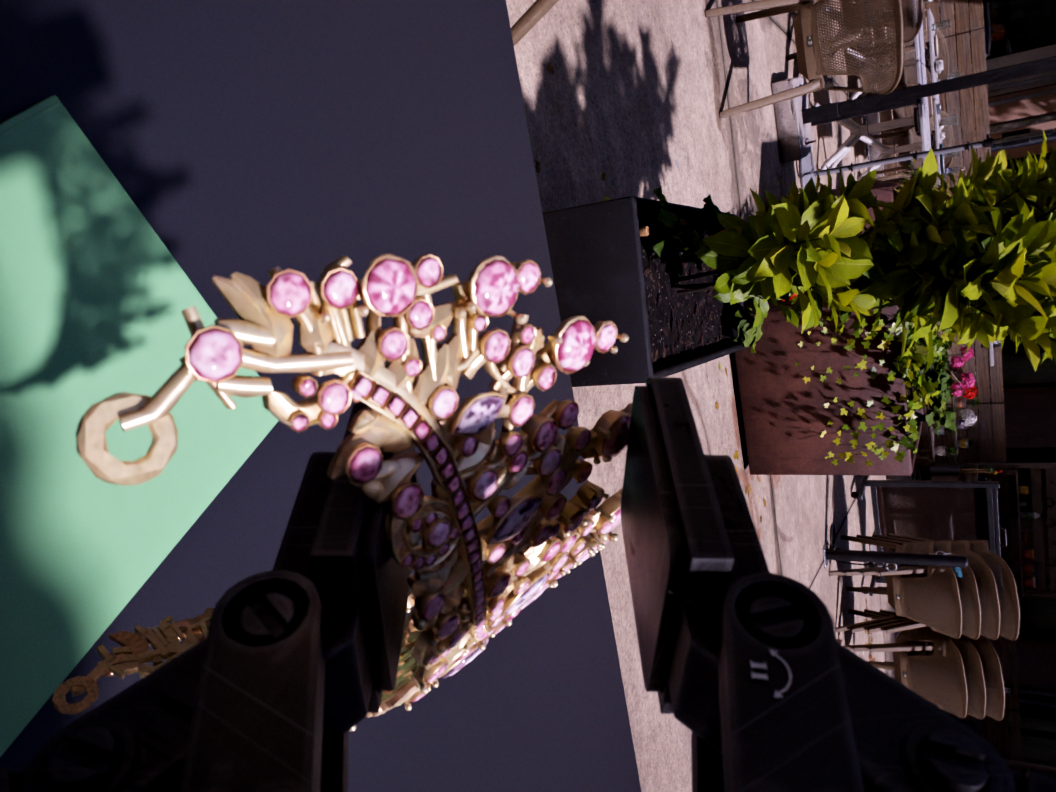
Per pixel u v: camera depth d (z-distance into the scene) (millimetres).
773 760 76
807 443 3709
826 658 85
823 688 82
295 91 433
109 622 320
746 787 73
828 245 1550
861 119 8298
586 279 1924
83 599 311
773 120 4812
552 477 124
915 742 83
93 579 315
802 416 3685
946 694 5546
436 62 547
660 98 3138
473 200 579
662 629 103
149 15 359
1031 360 1559
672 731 2937
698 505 100
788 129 4835
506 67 628
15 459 292
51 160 308
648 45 3051
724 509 111
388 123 500
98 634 316
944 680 5529
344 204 462
